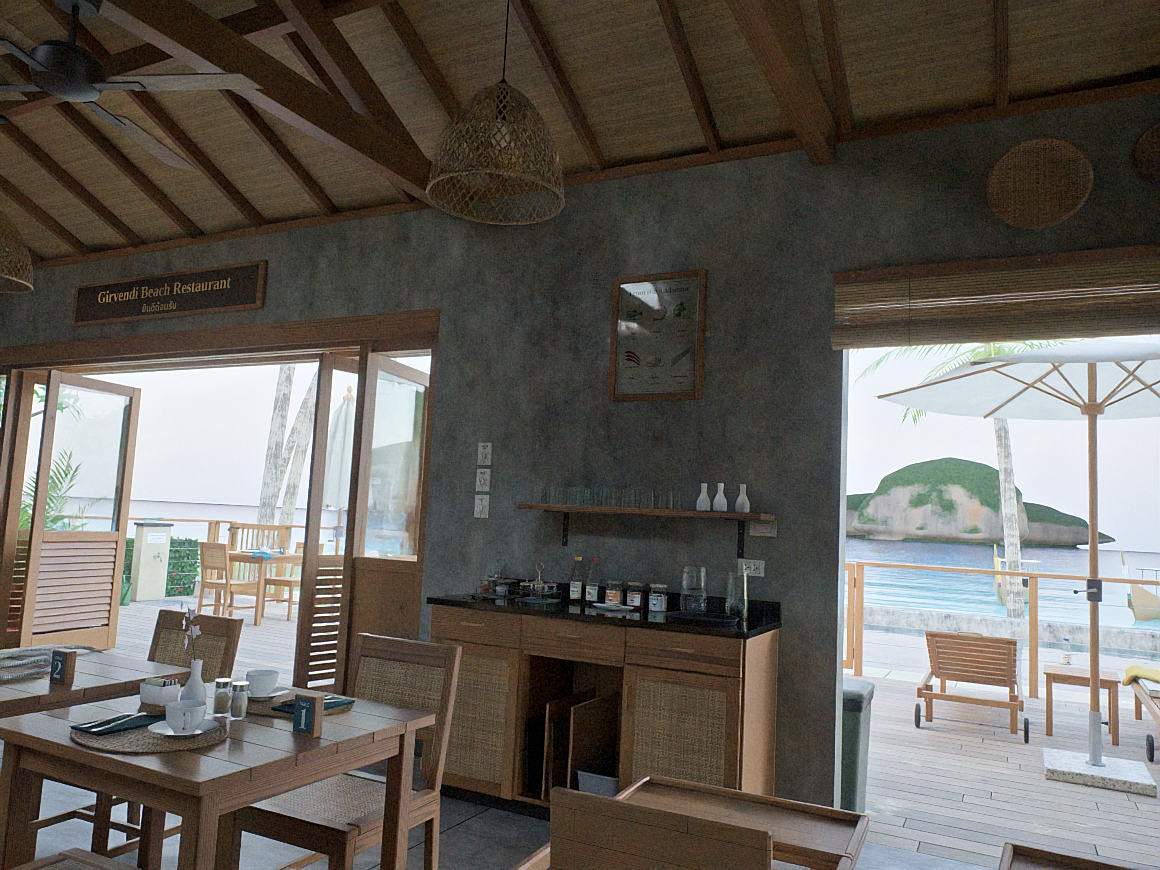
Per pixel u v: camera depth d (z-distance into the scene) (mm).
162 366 7640
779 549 3714
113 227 5899
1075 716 6414
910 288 3526
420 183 4328
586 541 4153
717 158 4051
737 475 3838
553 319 4382
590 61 3876
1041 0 3164
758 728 3388
